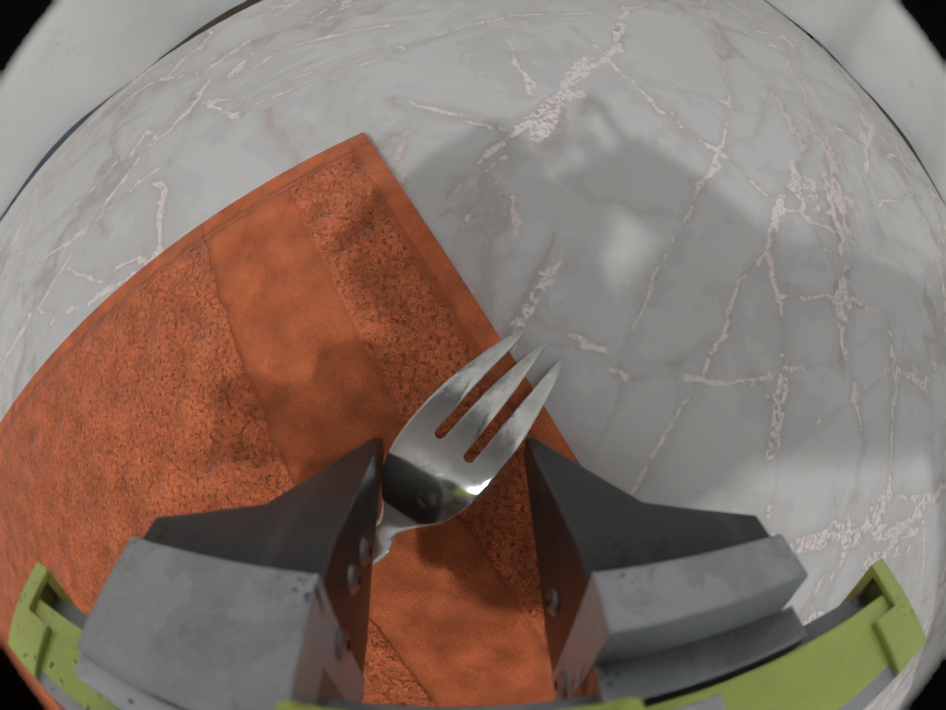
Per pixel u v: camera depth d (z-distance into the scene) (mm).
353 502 78
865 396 136
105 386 128
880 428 132
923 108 158
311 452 125
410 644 109
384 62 180
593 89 176
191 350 133
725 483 127
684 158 165
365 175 153
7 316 141
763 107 184
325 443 126
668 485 127
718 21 216
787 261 153
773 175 167
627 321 142
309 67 180
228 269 141
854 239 160
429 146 162
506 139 164
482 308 143
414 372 132
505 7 199
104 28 130
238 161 162
